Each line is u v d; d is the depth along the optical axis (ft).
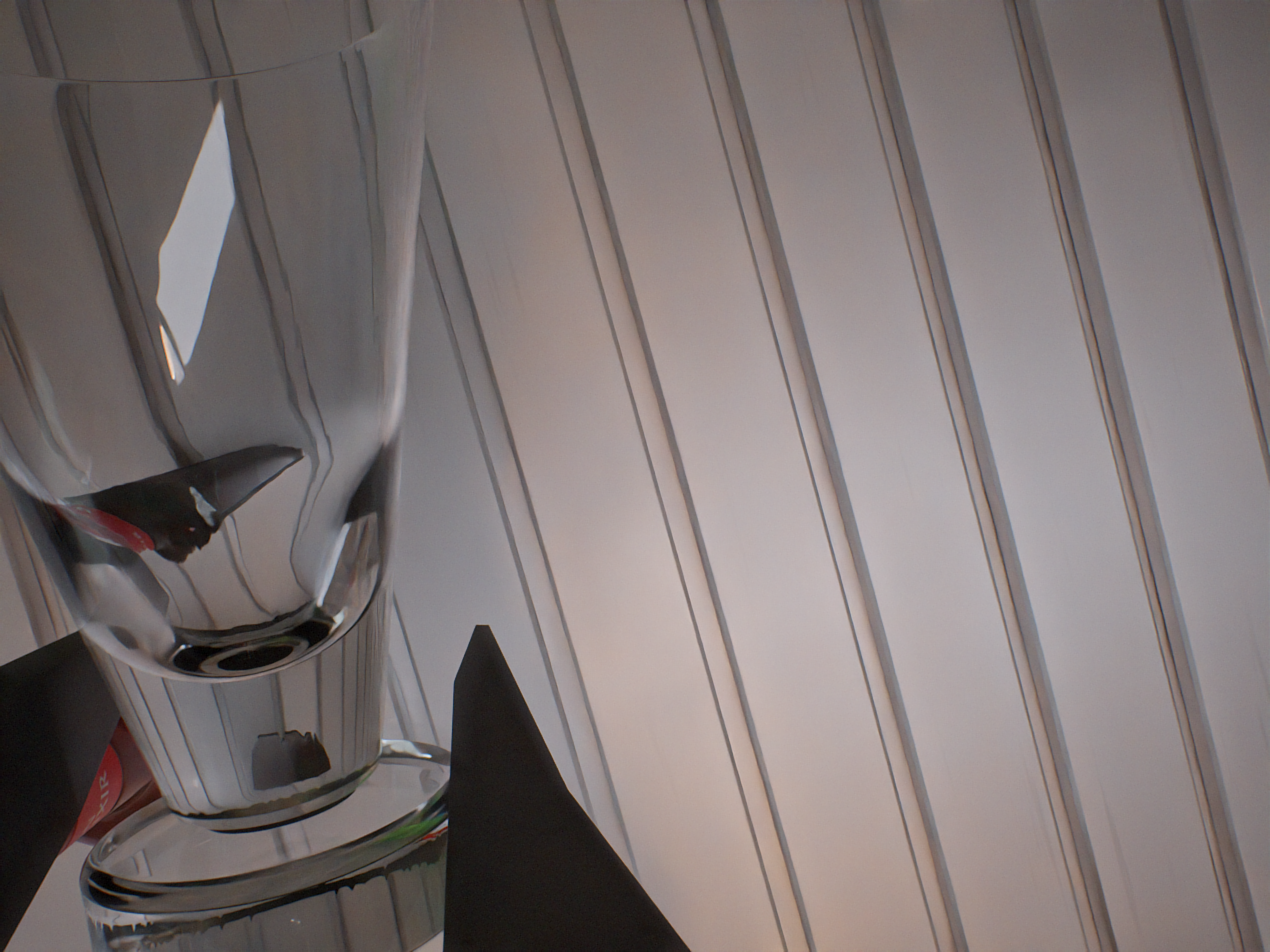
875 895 1.206
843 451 1.172
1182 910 1.233
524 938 0.231
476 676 0.360
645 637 1.169
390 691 1.154
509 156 1.127
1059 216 1.212
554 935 0.232
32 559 1.156
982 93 1.158
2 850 0.344
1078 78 1.164
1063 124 1.168
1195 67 1.182
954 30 1.151
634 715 1.173
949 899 1.221
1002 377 1.179
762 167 1.146
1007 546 1.205
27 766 0.353
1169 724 1.218
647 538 1.162
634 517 1.160
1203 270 1.188
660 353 1.151
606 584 1.162
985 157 1.162
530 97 1.124
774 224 1.153
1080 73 1.164
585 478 1.153
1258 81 1.179
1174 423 1.196
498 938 0.231
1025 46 1.198
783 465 1.168
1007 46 1.157
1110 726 1.213
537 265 1.136
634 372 1.189
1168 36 1.208
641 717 1.174
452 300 1.170
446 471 1.142
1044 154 1.207
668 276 1.146
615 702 1.171
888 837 1.203
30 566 1.146
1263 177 1.186
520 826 0.273
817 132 1.148
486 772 0.299
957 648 1.195
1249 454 1.205
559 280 1.138
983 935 1.218
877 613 1.188
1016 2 1.186
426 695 1.156
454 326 1.172
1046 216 1.171
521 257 1.134
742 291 1.153
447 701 1.158
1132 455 1.214
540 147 1.128
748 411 1.161
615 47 1.127
